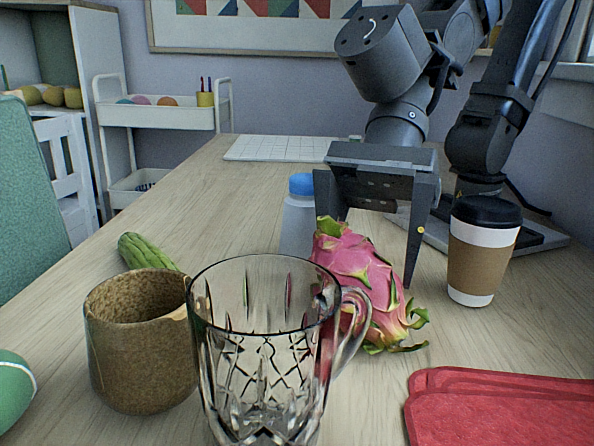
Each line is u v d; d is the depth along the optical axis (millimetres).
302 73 1745
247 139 1157
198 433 285
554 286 481
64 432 283
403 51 371
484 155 533
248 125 1837
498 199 429
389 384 332
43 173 677
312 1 1627
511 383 327
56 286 451
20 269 618
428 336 390
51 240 682
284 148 1067
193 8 1658
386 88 387
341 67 1728
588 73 540
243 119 1828
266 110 1809
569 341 389
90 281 463
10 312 406
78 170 1471
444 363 357
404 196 397
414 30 375
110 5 1685
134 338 254
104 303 299
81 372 335
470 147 545
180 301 321
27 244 633
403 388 329
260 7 1644
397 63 372
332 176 396
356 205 439
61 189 1394
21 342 366
